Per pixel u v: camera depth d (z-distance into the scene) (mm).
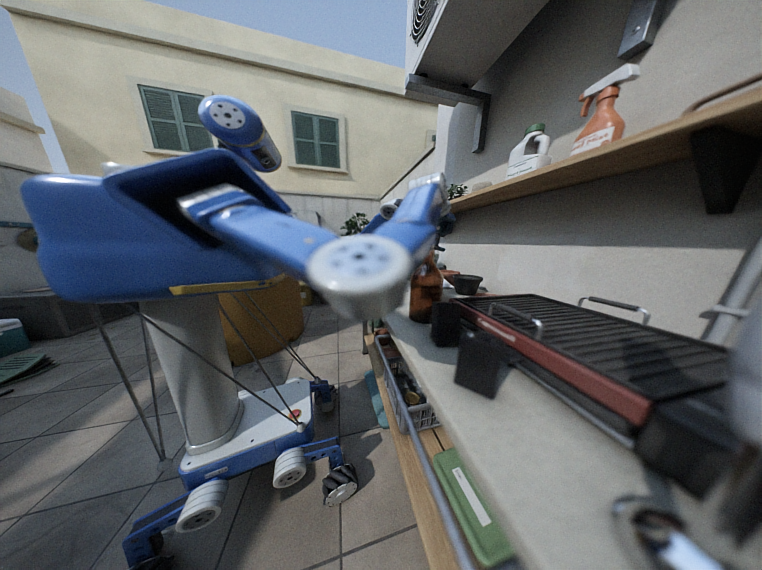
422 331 466
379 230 217
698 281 359
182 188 314
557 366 251
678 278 380
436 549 427
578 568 128
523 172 549
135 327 1842
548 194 604
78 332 1705
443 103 873
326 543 537
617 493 167
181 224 327
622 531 139
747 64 308
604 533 144
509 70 713
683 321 377
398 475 696
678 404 174
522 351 300
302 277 199
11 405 970
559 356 251
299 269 177
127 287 340
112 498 626
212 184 345
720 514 109
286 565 500
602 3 466
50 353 1412
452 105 885
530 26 632
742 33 311
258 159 479
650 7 377
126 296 346
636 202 428
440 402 260
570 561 131
